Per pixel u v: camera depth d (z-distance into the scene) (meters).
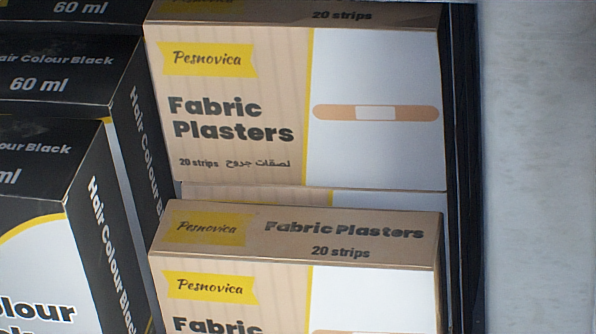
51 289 0.430
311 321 0.414
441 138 0.403
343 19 0.386
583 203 0.349
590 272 0.364
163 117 0.416
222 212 0.421
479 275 0.552
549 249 0.362
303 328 0.416
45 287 0.429
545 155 0.341
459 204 0.461
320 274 0.401
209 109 0.410
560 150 0.339
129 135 0.455
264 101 0.404
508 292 0.375
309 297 0.407
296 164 0.418
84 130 0.427
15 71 0.455
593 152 0.338
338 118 0.404
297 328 0.417
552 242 0.360
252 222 0.416
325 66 0.392
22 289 0.432
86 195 0.419
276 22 0.388
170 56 0.400
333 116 0.403
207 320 0.423
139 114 0.464
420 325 0.407
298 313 0.412
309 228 0.411
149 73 0.473
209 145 0.420
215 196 0.434
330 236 0.407
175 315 0.424
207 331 0.426
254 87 0.402
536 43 0.320
